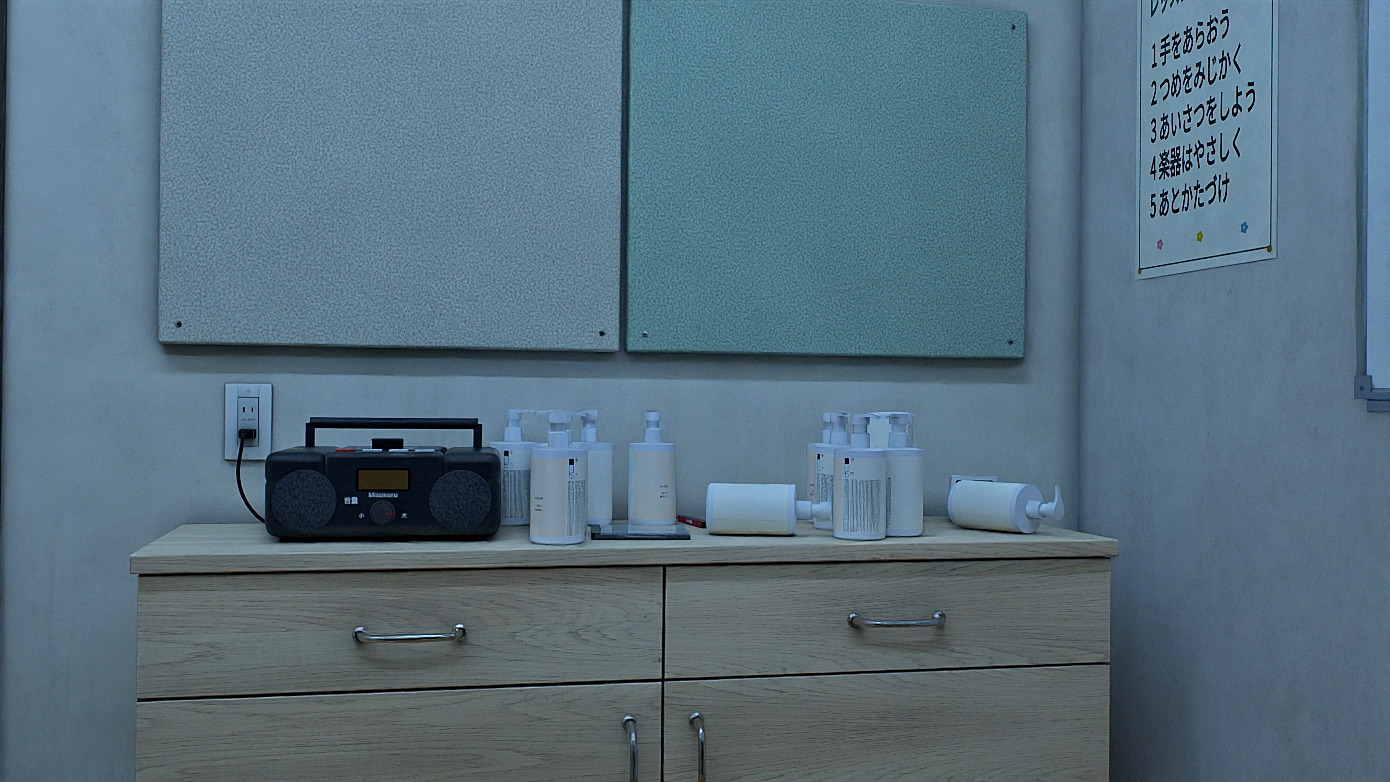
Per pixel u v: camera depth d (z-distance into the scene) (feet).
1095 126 7.686
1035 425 7.781
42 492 6.585
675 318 7.203
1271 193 6.118
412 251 6.893
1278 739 6.034
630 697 5.879
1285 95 6.035
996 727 6.268
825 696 6.081
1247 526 6.271
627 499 7.239
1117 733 7.381
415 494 5.936
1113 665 7.429
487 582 5.742
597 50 7.114
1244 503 6.295
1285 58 6.038
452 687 5.771
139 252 6.690
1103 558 6.397
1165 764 6.917
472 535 6.010
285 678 5.554
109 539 6.653
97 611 6.639
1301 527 5.896
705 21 7.247
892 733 6.152
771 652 6.024
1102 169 7.604
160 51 6.716
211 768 5.487
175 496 6.723
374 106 6.854
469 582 5.725
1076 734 6.360
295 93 6.767
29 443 6.573
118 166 6.670
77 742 6.616
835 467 6.299
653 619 5.904
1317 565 5.791
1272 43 6.123
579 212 7.089
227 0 6.696
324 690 5.589
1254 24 6.254
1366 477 5.504
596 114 7.111
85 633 6.626
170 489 6.718
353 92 6.831
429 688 5.736
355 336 6.828
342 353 6.908
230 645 5.506
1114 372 7.453
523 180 7.023
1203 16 6.653
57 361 6.603
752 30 7.306
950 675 6.218
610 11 7.130
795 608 6.051
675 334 7.202
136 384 6.684
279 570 5.527
